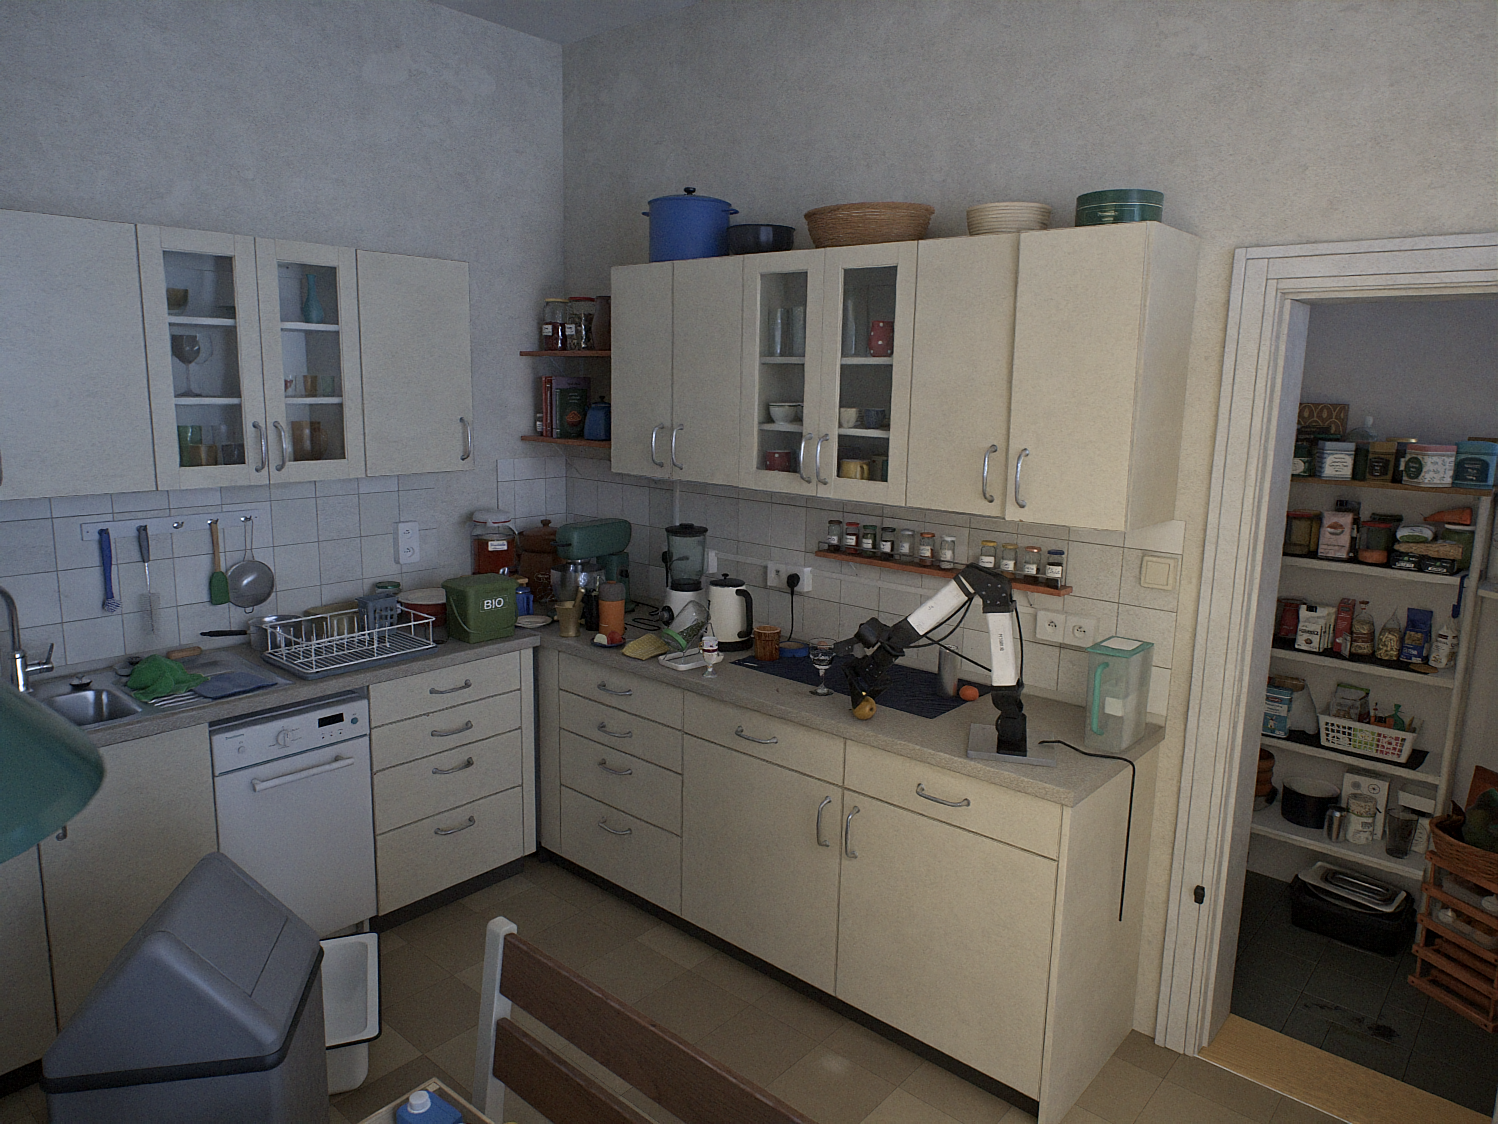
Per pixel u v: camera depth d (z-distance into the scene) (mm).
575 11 3520
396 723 3067
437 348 3274
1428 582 3266
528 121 3817
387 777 3068
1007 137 2745
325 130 3244
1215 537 2486
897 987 2608
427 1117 1516
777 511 3432
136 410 2633
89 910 2484
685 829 3079
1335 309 3349
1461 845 2821
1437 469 3012
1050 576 2727
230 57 3004
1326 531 3257
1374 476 3102
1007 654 2405
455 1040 2698
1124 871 2434
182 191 2953
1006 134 2746
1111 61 2541
